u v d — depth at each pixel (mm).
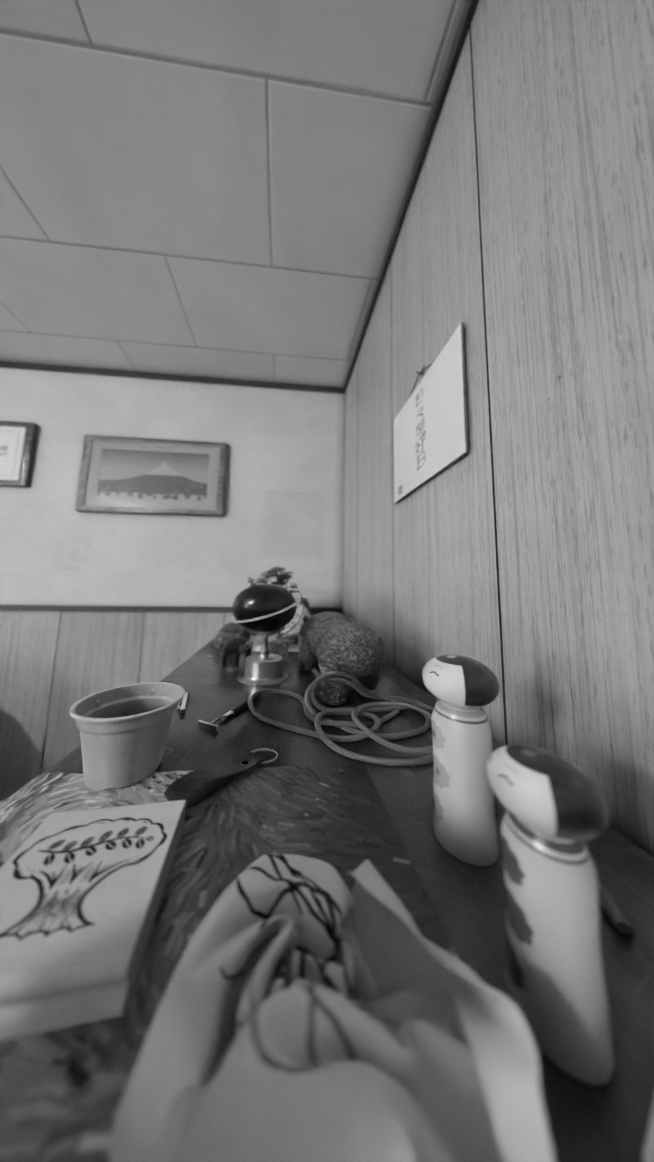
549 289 291
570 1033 100
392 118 546
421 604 527
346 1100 73
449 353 452
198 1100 81
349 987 103
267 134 568
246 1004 99
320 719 344
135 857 152
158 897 143
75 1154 84
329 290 865
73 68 499
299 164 608
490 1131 80
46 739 1033
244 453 1222
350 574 1067
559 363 277
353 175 623
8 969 107
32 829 192
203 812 211
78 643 1079
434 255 529
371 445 869
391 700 413
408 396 618
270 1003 88
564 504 267
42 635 1071
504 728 327
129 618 1105
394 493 653
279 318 958
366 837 192
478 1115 82
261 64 492
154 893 137
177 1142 82
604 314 239
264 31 463
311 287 857
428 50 477
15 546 1097
